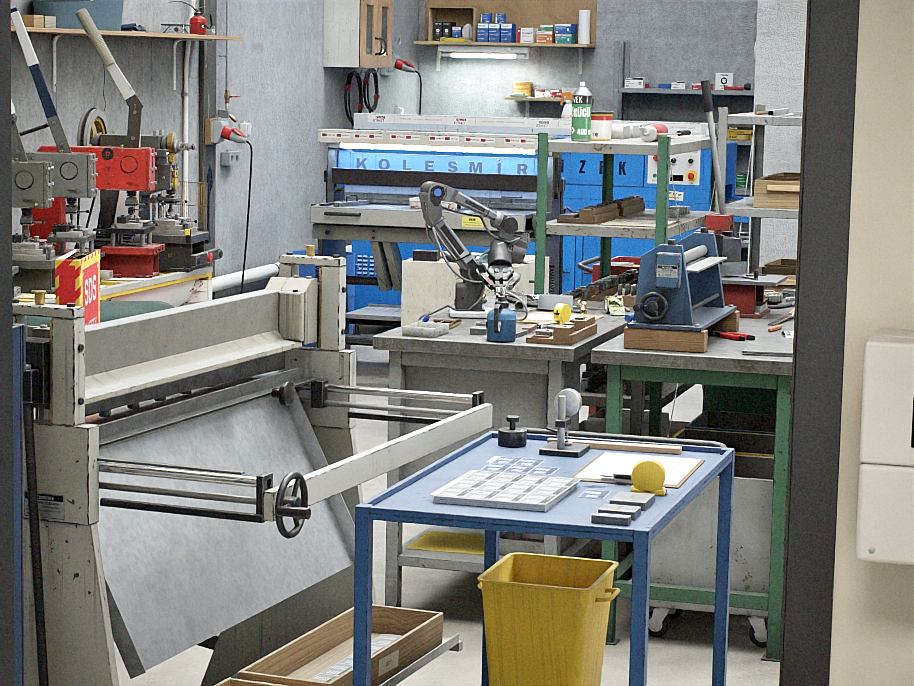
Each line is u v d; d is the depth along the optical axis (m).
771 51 9.850
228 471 3.877
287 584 4.723
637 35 14.169
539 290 7.282
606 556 6.069
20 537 2.702
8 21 2.352
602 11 14.220
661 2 14.095
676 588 6.020
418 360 6.168
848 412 2.009
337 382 5.054
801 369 2.016
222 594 4.472
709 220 6.863
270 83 12.130
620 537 3.842
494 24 14.266
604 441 4.717
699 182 12.093
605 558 6.071
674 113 14.157
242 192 11.834
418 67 14.646
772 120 7.595
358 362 11.687
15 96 9.344
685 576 6.074
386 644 4.873
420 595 6.605
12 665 2.446
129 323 4.342
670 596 6.027
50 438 3.971
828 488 2.021
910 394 1.882
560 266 10.983
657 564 6.093
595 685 4.717
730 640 6.159
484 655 4.879
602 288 7.598
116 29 9.773
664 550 6.080
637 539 3.832
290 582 4.738
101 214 8.996
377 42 13.084
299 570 4.795
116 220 8.958
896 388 1.885
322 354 5.060
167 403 4.579
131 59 10.414
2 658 2.423
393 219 10.739
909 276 1.978
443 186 6.570
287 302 4.974
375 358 11.859
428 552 6.309
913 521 1.894
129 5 10.359
